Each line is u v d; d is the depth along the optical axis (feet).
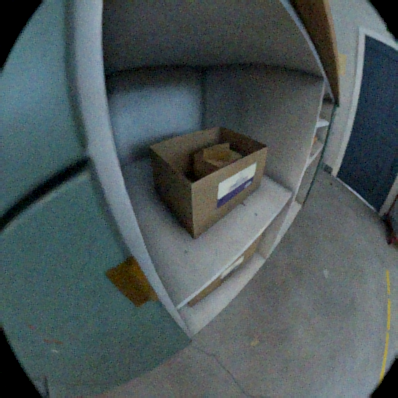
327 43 0.328
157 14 0.324
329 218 3.353
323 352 1.123
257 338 1.593
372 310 1.132
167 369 1.263
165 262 0.903
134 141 1.852
